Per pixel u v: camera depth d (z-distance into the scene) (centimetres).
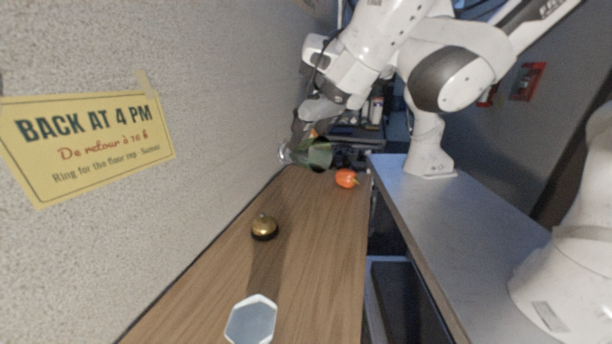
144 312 43.7
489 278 45.6
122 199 37.3
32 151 26.5
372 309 113.1
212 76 54.1
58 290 30.5
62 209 30.0
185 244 51.9
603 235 29.0
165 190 45.1
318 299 44.4
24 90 25.5
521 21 22.0
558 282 34.7
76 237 31.8
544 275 36.7
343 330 39.1
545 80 140.4
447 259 50.2
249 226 65.2
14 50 24.5
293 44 101.0
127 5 34.6
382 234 185.2
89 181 32.3
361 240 59.5
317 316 41.3
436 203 71.0
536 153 140.7
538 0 21.0
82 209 32.1
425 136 82.8
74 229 31.5
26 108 25.7
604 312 31.1
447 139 308.1
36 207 27.4
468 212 66.5
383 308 106.2
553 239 36.3
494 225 60.9
